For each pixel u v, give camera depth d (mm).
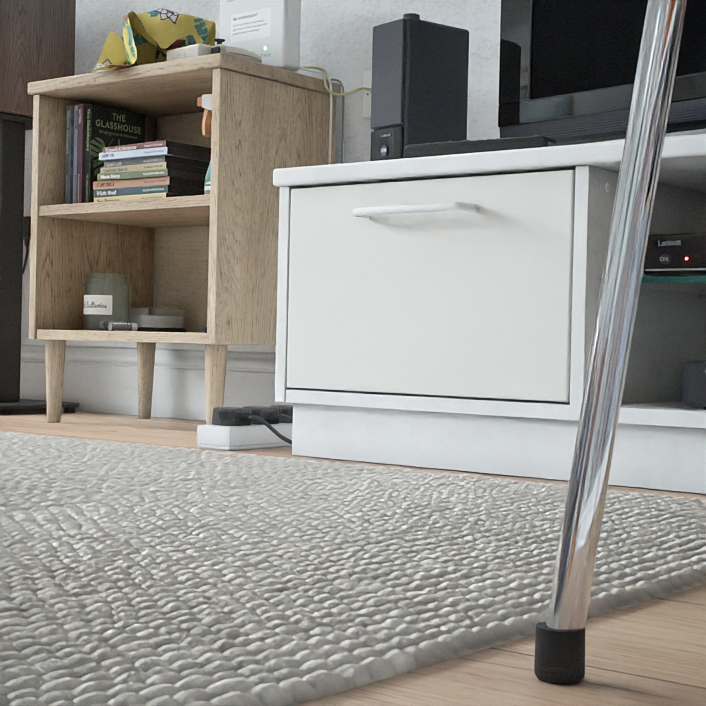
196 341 2199
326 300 1822
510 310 1642
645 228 654
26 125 2804
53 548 962
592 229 1588
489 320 1661
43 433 2193
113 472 1493
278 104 2277
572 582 651
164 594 801
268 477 1495
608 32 1804
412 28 1930
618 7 1792
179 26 2328
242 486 1398
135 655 652
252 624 721
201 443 1971
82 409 2833
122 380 2757
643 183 652
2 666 628
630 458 1557
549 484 1483
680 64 1716
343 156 2426
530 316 1625
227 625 723
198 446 1975
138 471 1533
